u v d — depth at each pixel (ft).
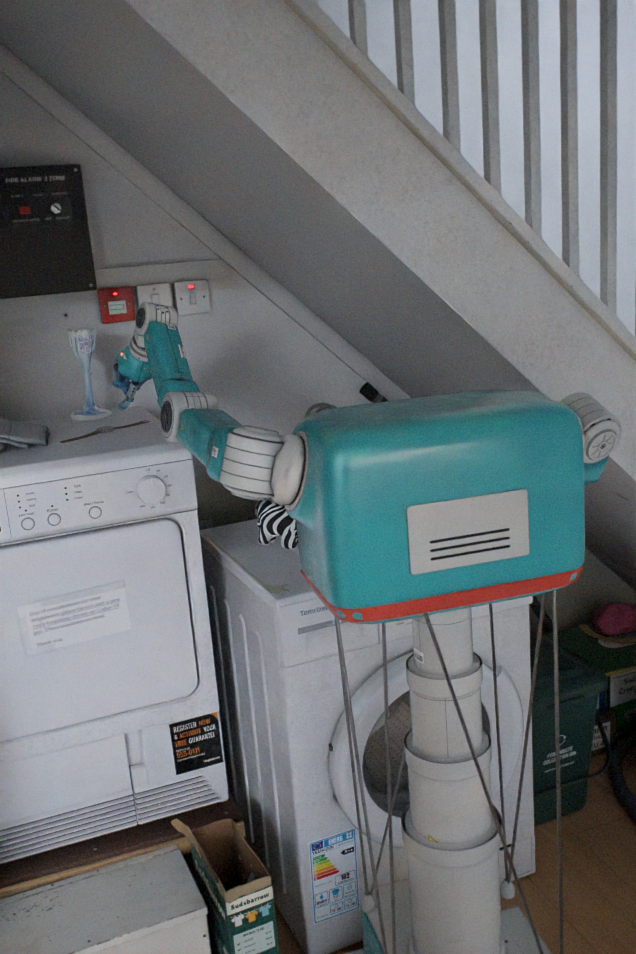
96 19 5.238
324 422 4.677
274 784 6.728
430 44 8.482
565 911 7.061
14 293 7.453
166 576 6.477
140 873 6.476
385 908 6.099
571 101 5.632
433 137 5.300
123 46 5.347
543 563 4.727
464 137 8.777
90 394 7.529
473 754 4.813
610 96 5.714
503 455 4.548
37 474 6.034
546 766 7.917
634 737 9.103
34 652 6.219
